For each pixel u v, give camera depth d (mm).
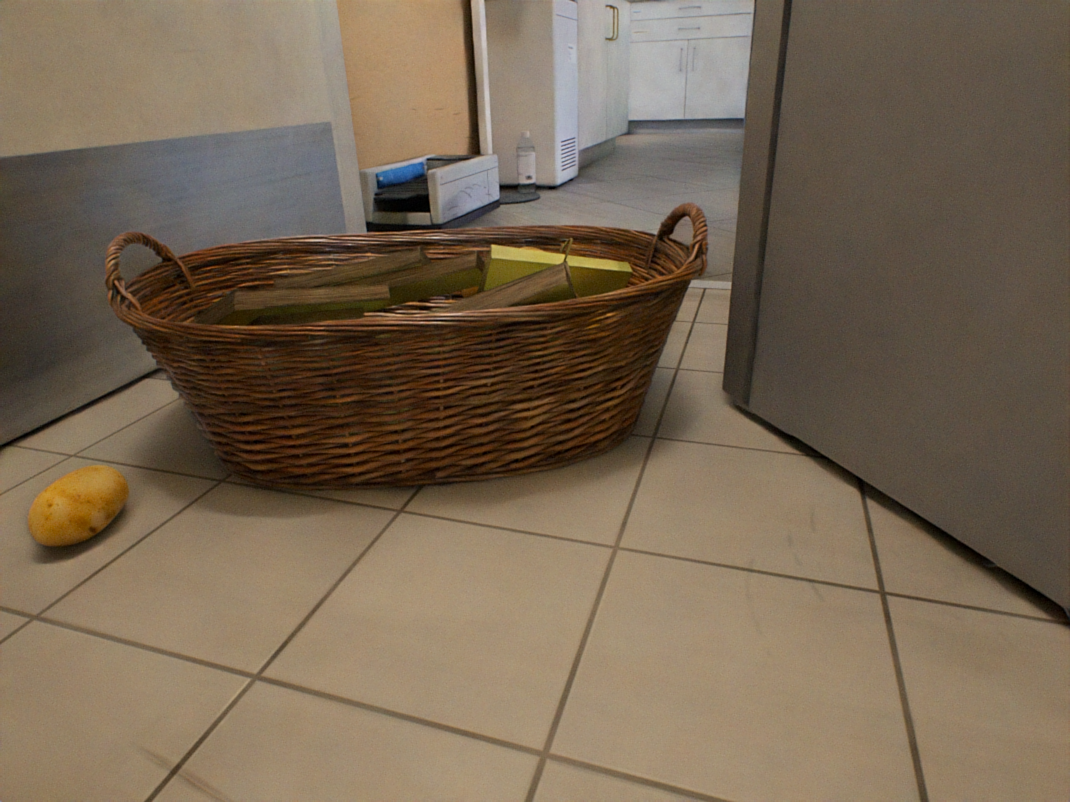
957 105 473
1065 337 433
